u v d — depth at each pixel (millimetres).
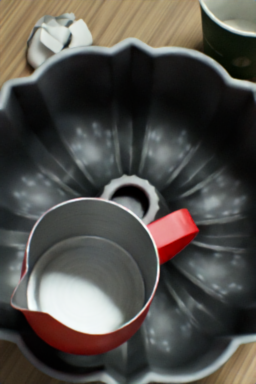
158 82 594
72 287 525
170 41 670
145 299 526
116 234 520
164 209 549
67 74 580
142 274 531
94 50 562
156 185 616
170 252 510
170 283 595
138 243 491
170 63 573
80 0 683
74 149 630
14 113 571
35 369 587
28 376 586
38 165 620
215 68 558
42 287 524
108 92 608
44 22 653
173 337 586
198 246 605
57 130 619
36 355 500
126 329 436
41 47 641
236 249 603
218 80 563
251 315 534
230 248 605
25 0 684
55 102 598
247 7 653
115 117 629
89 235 537
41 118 603
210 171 626
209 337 563
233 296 588
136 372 543
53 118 608
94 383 583
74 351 481
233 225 612
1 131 570
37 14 679
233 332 566
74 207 454
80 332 416
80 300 523
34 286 524
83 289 526
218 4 641
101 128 635
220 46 595
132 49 570
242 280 596
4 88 553
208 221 613
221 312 586
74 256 532
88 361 563
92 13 679
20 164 615
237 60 607
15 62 665
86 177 624
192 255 605
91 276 529
